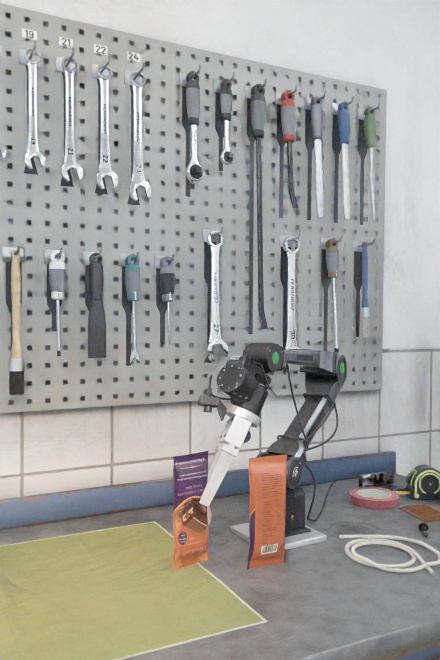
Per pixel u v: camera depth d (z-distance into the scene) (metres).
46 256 1.352
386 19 1.793
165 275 1.436
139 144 1.408
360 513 1.433
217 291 1.508
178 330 1.525
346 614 0.951
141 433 1.486
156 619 0.929
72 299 1.382
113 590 1.025
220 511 1.438
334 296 1.659
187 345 1.512
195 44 1.526
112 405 1.430
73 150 1.340
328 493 1.590
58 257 1.364
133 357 1.403
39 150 1.342
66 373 1.380
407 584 1.060
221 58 1.534
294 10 1.652
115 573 1.091
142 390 1.462
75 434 1.414
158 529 1.313
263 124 1.543
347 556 1.177
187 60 1.493
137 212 1.446
